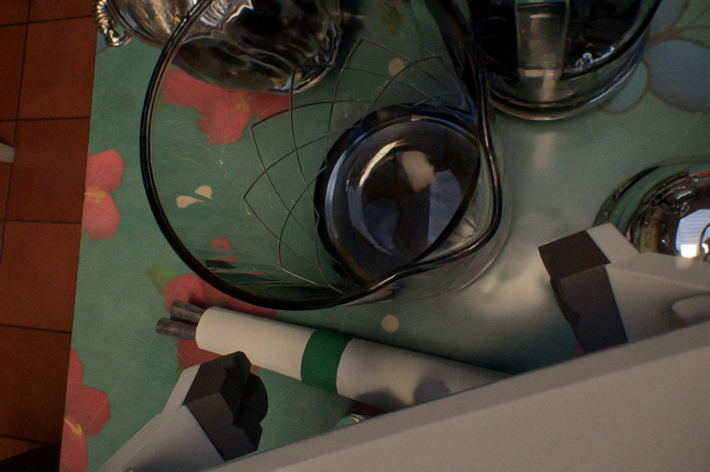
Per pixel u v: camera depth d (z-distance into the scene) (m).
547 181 0.269
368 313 0.292
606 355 0.072
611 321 0.107
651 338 0.071
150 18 0.279
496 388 0.075
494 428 0.068
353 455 0.074
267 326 0.290
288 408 0.301
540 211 0.269
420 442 0.071
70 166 1.339
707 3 0.255
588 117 0.266
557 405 0.067
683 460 0.055
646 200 0.220
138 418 0.331
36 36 1.418
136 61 0.359
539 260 0.267
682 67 0.256
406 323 0.285
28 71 1.415
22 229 1.368
